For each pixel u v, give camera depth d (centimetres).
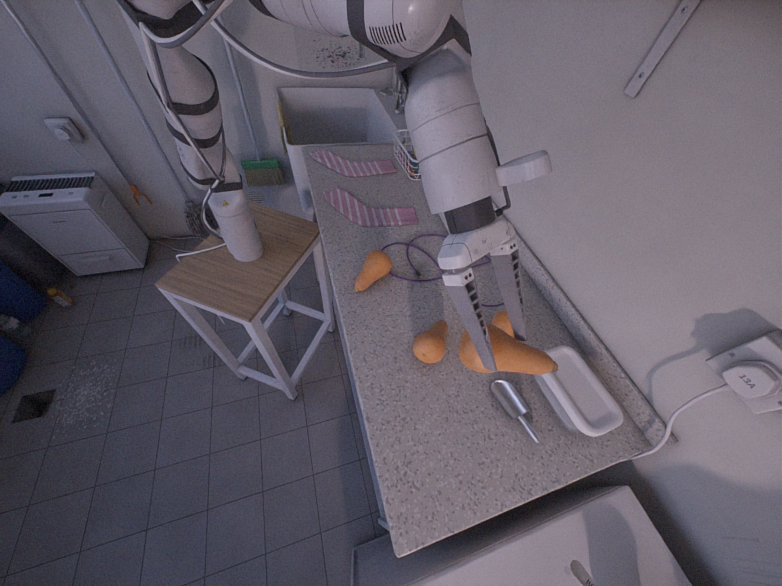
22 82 116.8
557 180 68.9
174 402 132.4
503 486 50.6
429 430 54.7
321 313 152.8
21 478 111.0
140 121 137.6
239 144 157.9
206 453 122.4
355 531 113.1
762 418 42.8
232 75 134.2
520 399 58.3
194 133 51.8
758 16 36.7
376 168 103.9
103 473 114.7
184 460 120.1
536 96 70.3
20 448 116.3
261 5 28.4
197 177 63.9
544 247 76.3
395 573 54.0
